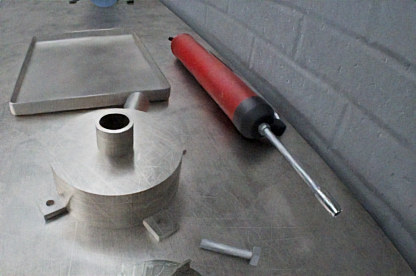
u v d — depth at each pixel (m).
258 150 0.387
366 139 0.298
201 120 0.450
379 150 0.277
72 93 0.515
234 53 0.641
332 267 0.228
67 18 0.977
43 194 0.320
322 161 0.362
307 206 0.298
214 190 0.327
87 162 0.292
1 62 0.652
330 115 0.362
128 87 0.535
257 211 0.298
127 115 0.312
